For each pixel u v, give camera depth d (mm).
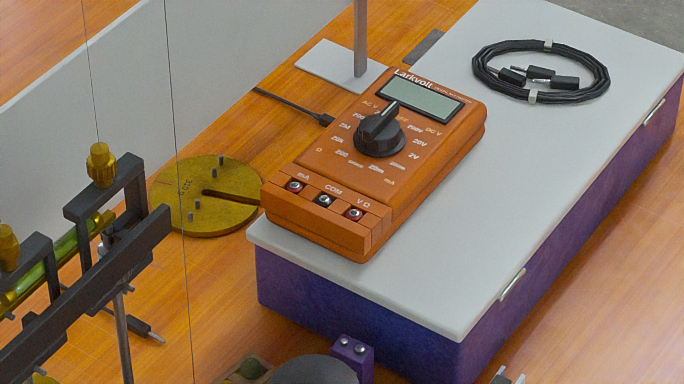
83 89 1114
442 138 1204
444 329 1121
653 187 1336
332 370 1110
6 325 1232
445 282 1150
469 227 1188
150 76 1174
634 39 1343
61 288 1259
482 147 1250
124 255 909
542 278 1224
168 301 1249
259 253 1199
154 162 1224
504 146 1251
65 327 887
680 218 1310
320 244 1169
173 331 1227
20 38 1479
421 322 1131
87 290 891
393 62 1452
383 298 1141
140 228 917
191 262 1278
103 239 925
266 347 1215
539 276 1216
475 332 1142
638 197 1328
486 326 1157
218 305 1246
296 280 1192
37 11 1507
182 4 1171
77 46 1470
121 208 1322
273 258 1193
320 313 1199
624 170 1296
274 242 1179
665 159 1360
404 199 1169
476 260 1165
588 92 1287
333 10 1357
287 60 1455
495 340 1187
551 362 1204
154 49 1164
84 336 1224
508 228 1188
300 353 1211
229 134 1385
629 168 1305
